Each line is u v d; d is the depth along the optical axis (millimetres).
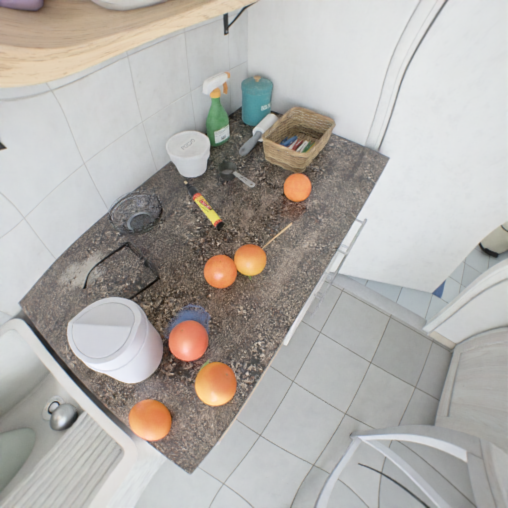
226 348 592
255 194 838
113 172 748
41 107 485
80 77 515
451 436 596
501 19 663
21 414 747
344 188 854
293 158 836
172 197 829
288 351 1469
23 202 543
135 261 708
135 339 443
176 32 647
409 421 1247
